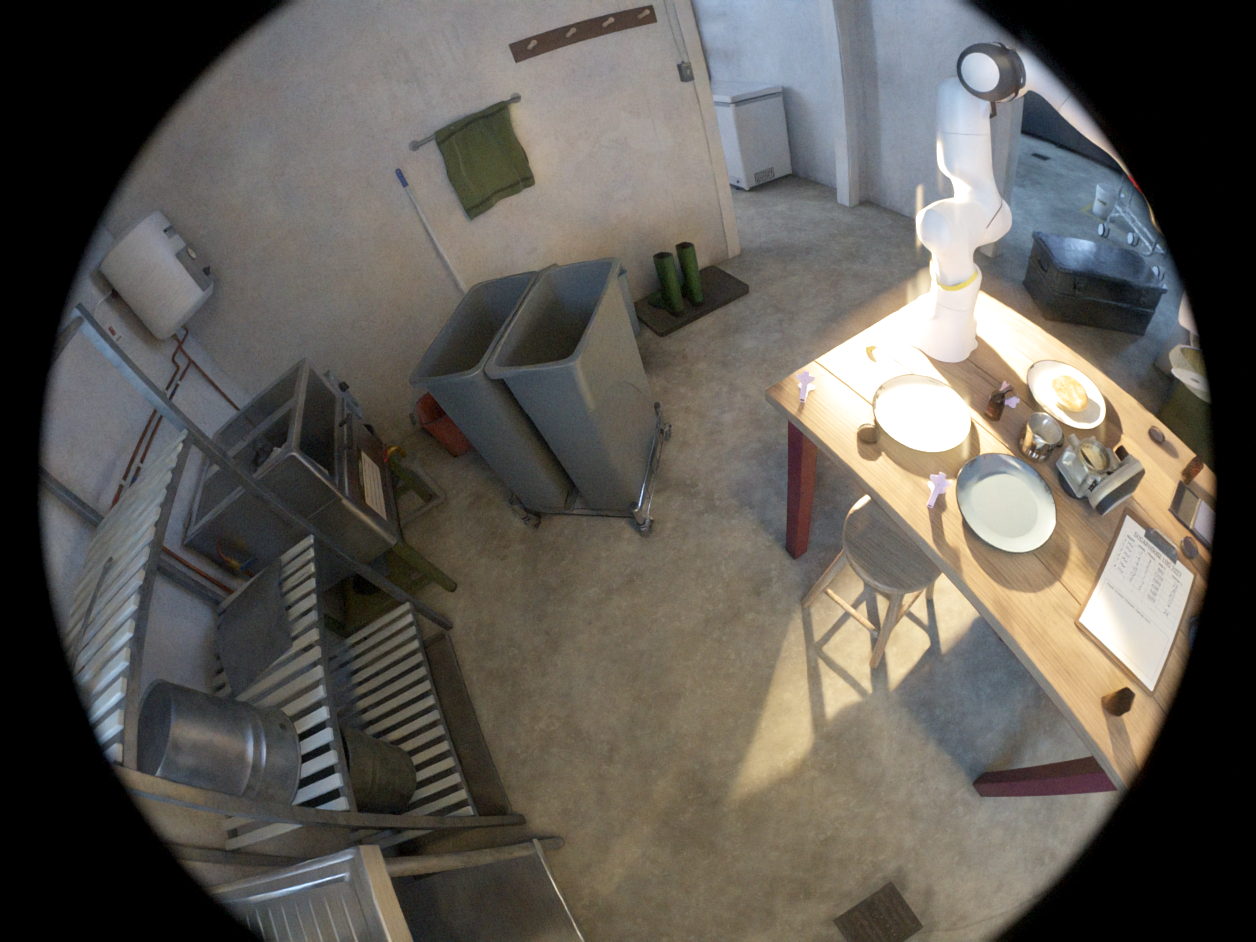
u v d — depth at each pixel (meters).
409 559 1.635
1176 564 0.496
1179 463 0.588
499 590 1.815
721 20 2.701
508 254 2.174
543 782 1.334
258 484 0.999
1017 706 1.037
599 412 1.290
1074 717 0.472
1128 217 1.873
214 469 1.277
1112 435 0.693
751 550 1.634
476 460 2.288
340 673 1.418
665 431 1.966
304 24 0.992
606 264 1.359
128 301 1.058
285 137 1.285
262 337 1.786
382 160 1.577
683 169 2.242
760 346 2.224
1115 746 0.408
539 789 1.322
